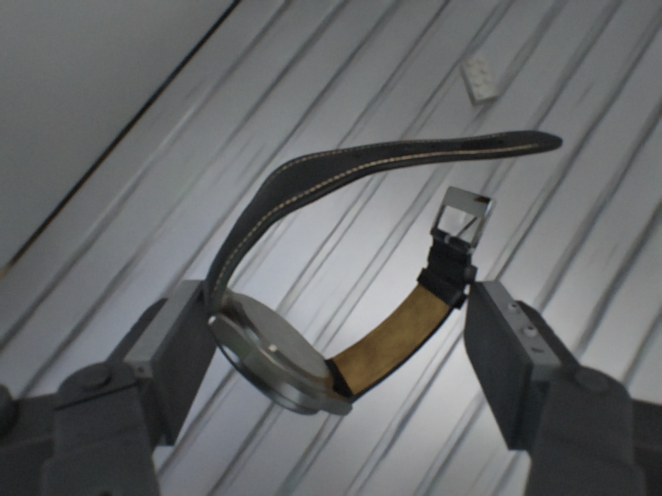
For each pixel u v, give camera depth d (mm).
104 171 380
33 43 273
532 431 82
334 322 362
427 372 353
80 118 339
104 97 347
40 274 362
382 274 358
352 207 382
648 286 352
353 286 356
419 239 363
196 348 105
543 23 415
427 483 337
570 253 371
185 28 378
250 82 395
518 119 383
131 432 59
